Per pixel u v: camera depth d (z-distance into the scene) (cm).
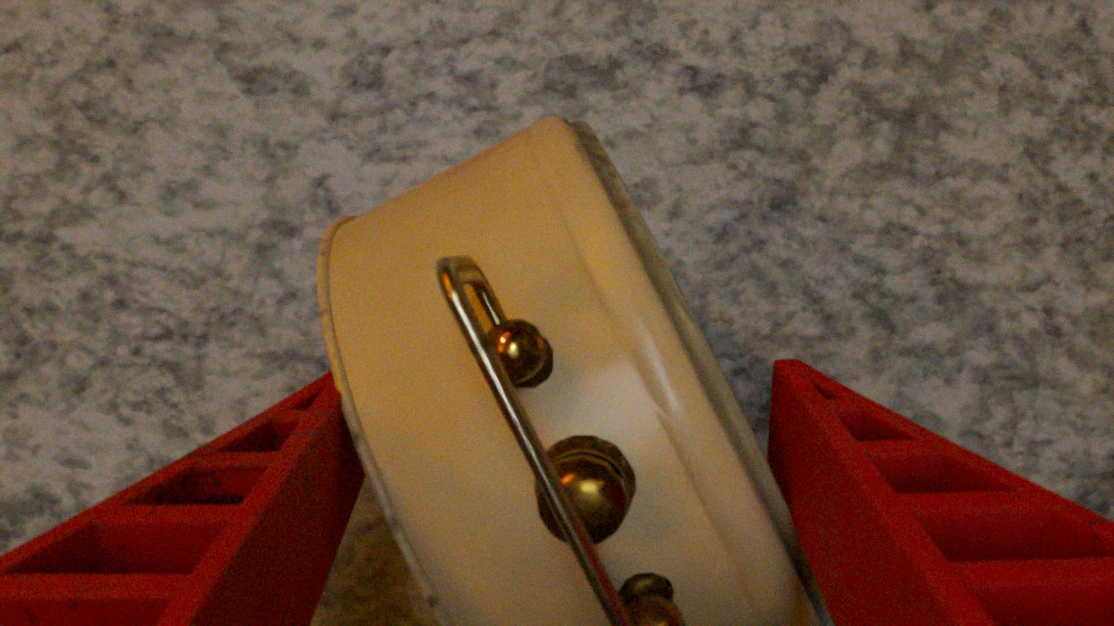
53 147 22.6
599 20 23.4
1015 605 7.8
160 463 22.8
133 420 22.7
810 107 23.7
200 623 7.6
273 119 22.9
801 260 23.7
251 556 8.9
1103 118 24.2
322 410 12.0
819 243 23.7
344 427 12.7
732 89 23.6
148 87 22.7
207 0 22.8
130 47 22.7
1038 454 24.1
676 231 23.5
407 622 23.1
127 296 22.7
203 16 22.8
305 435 11.2
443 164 23.2
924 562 8.0
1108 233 24.2
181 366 22.8
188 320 22.8
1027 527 9.1
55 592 7.9
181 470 10.3
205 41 22.8
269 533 9.4
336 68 23.0
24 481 22.6
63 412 22.6
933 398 23.9
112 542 9.3
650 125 23.5
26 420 22.6
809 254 23.7
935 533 9.1
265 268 22.9
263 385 22.9
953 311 23.9
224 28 22.9
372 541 23.1
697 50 23.6
